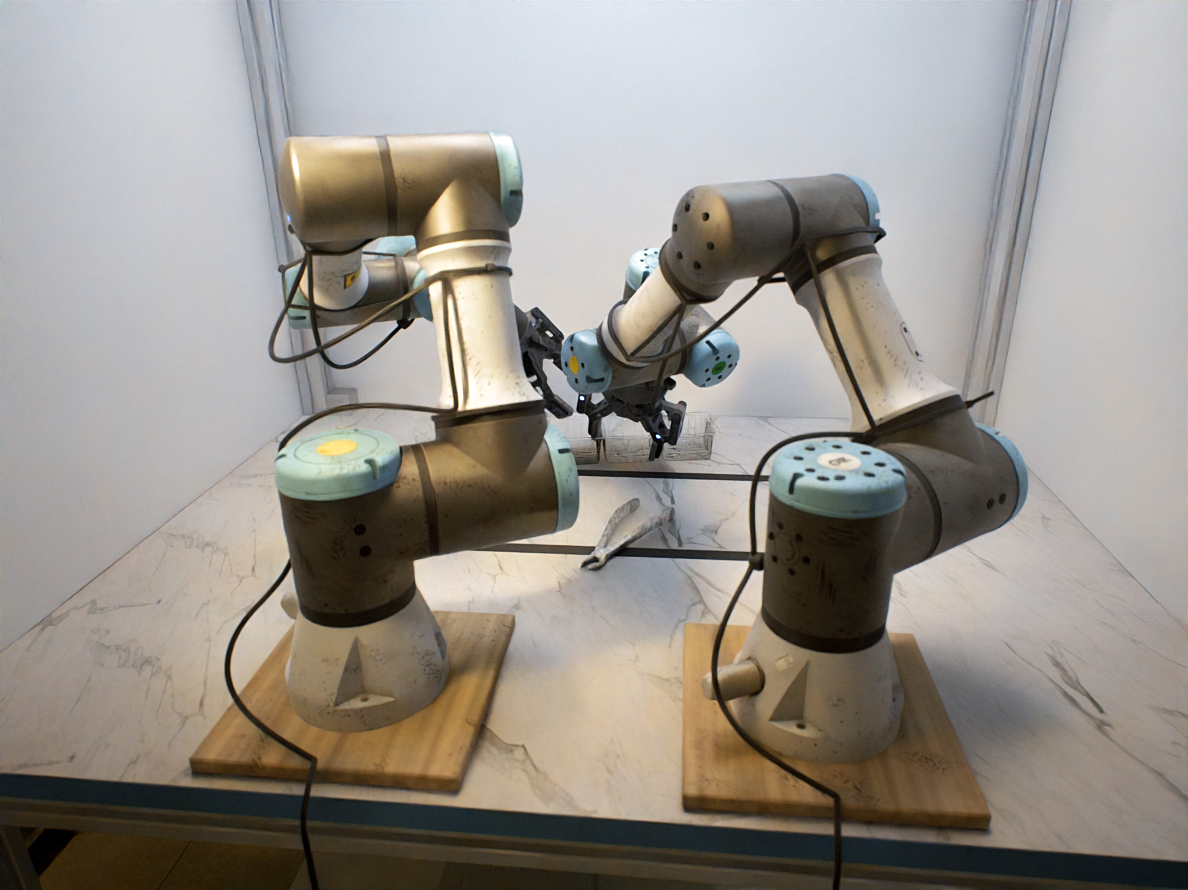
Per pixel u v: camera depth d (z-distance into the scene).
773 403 1.248
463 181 0.603
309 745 0.595
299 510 0.562
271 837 0.603
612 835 0.551
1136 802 0.550
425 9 1.092
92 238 0.828
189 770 0.592
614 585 0.815
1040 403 1.033
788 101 1.086
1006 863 0.523
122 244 0.872
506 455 0.605
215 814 0.600
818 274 0.640
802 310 1.190
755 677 0.582
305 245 0.635
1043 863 0.520
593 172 1.148
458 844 0.589
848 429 1.202
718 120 1.104
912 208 1.120
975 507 0.583
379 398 1.317
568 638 0.734
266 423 1.184
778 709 0.576
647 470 1.076
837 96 1.078
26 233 0.745
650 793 0.565
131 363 0.891
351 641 0.596
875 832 0.531
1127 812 0.543
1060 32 0.989
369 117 1.153
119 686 0.682
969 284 1.150
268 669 0.678
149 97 0.910
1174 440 0.751
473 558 0.870
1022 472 0.613
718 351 0.820
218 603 0.797
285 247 1.198
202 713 0.649
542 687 0.671
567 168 1.150
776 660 0.576
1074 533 0.898
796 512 0.532
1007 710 0.636
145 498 0.920
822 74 1.070
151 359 0.924
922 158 1.095
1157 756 0.589
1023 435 1.082
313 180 0.568
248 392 1.133
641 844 0.552
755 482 0.589
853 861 0.537
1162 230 0.778
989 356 1.155
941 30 1.036
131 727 0.635
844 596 0.539
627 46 1.082
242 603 0.796
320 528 0.563
